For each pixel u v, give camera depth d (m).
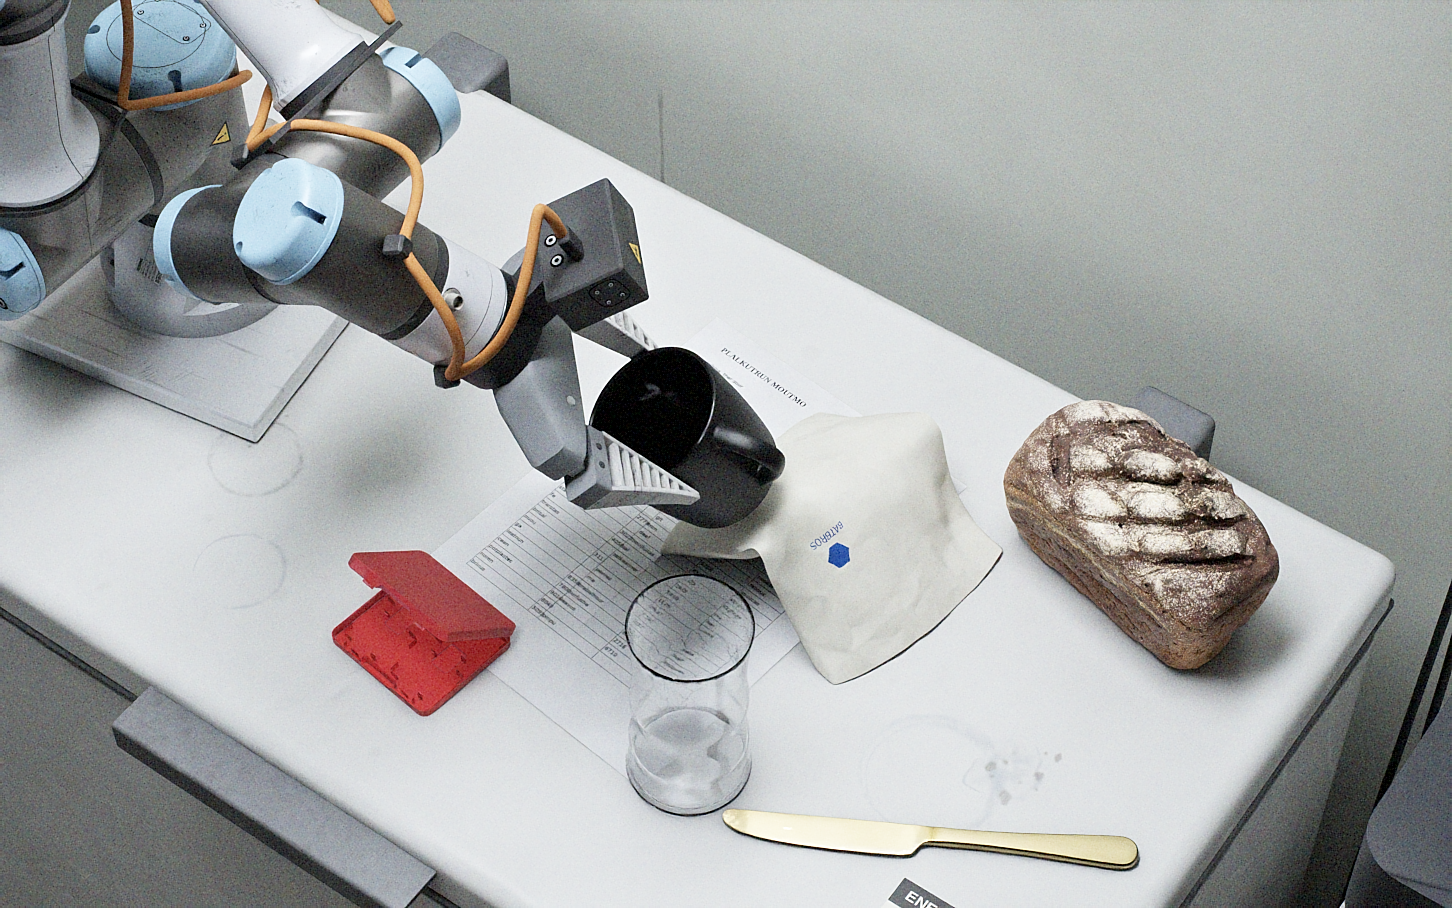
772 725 1.709
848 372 1.882
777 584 1.708
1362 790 2.122
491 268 1.557
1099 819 1.667
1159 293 1.900
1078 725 1.708
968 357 1.889
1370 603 1.768
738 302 1.921
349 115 1.594
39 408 1.866
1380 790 1.941
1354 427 1.870
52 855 2.096
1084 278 1.936
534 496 1.817
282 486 1.825
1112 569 1.694
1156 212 1.851
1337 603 1.763
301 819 1.686
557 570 1.781
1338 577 1.775
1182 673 1.731
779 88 2.001
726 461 1.655
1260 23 1.691
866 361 1.888
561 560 1.786
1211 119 1.766
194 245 1.554
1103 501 1.694
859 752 1.696
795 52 1.965
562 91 2.159
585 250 1.528
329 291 1.492
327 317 1.891
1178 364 1.935
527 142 2.017
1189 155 1.799
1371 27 1.642
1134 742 1.700
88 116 1.702
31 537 1.800
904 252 2.036
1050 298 1.971
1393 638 1.986
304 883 1.818
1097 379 1.997
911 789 1.680
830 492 1.730
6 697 1.932
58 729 1.910
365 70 1.601
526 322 1.561
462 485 1.824
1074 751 1.696
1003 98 1.868
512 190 1.987
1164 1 1.726
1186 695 1.721
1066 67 1.814
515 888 1.641
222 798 1.697
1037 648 1.743
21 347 1.895
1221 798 1.677
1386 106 1.674
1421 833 1.514
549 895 1.637
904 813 1.670
